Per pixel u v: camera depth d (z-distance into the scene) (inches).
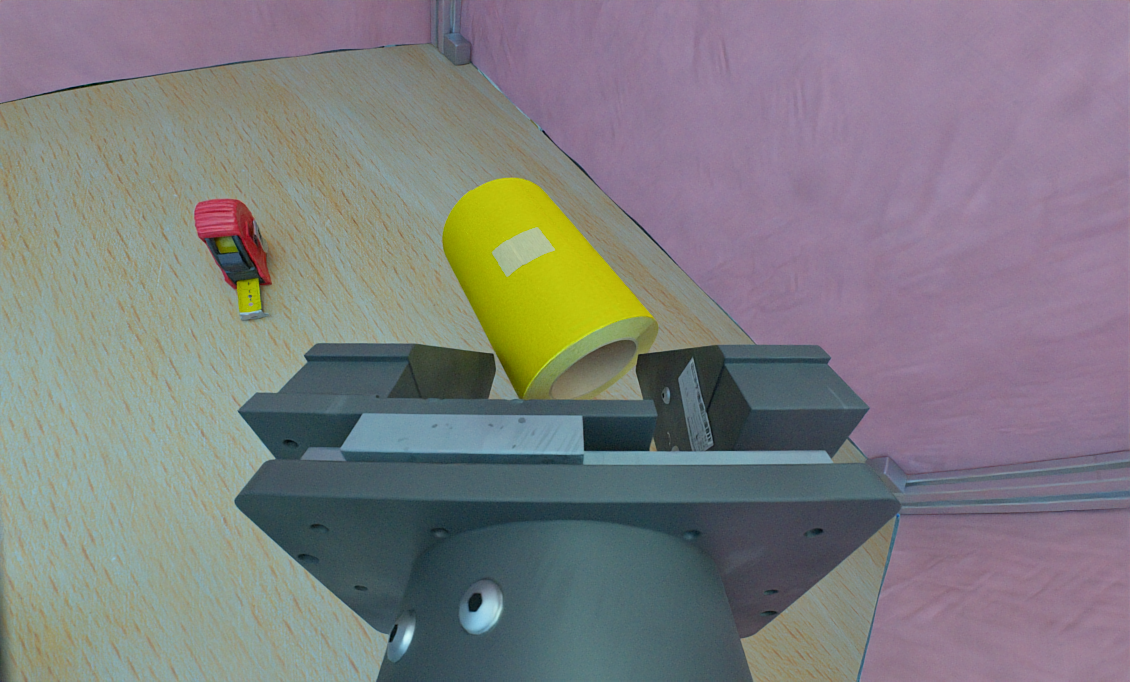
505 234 6.54
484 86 25.26
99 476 9.97
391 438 2.18
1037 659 10.93
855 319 17.16
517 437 2.19
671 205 21.23
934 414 16.98
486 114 23.83
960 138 11.64
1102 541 12.00
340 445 2.58
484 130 22.98
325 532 2.11
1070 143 9.89
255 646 9.54
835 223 15.76
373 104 20.84
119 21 14.65
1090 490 12.56
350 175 17.96
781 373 2.92
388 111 20.97
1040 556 13.19
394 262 16.53
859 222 15.09
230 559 10.20
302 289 14.57
